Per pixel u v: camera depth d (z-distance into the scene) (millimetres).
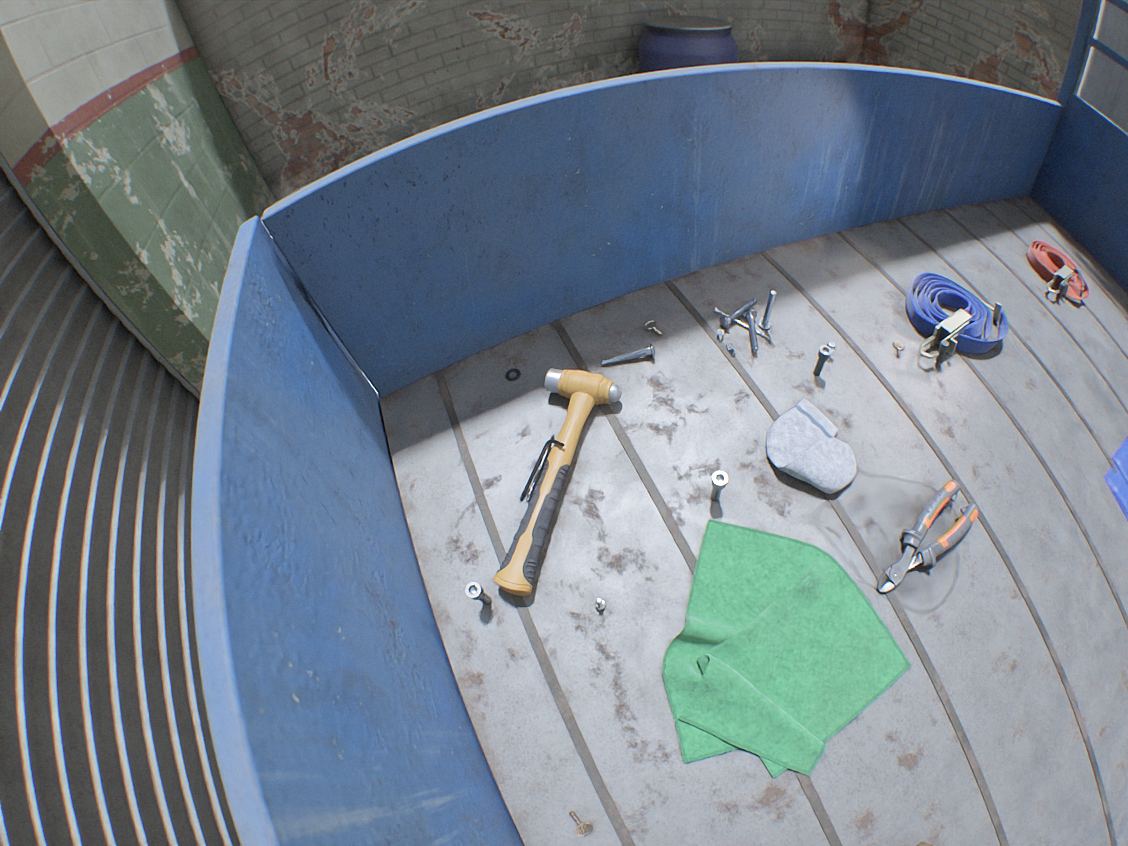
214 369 299
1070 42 772
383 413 716
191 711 719
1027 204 883
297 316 487
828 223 785
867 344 680
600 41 1834
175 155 915
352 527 447
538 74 1907
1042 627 442
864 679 467
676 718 480
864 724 445
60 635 451
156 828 452
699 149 573
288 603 279
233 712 181
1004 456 564
